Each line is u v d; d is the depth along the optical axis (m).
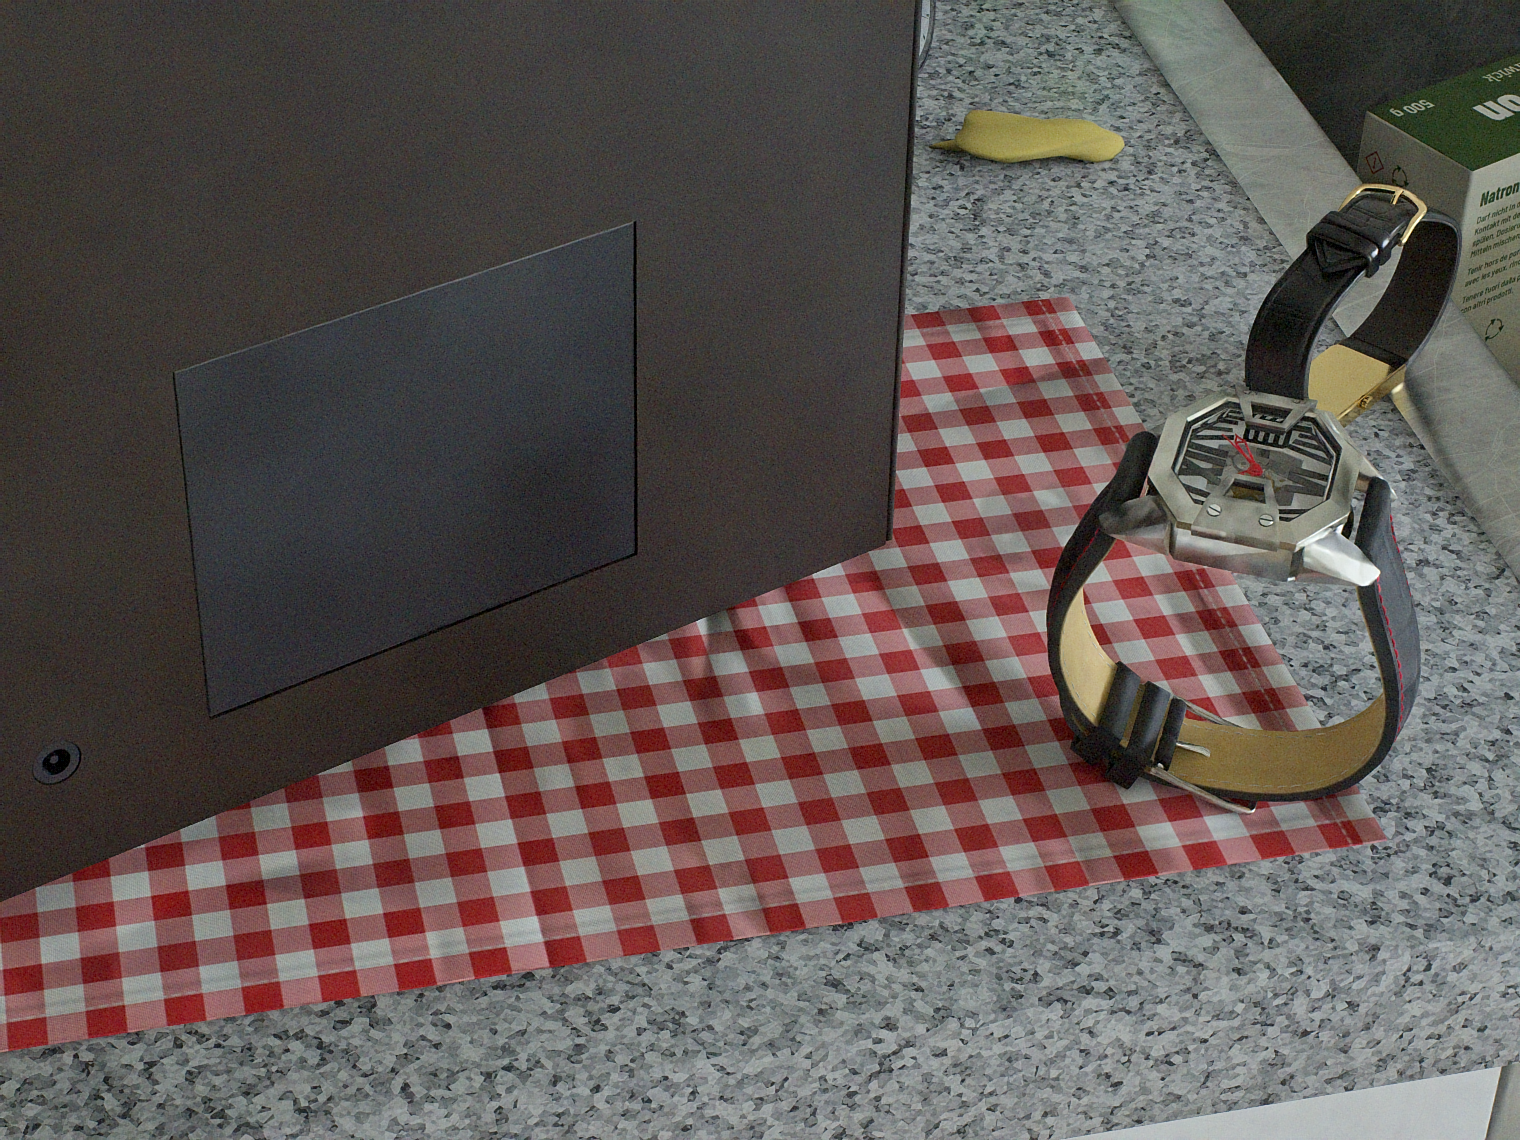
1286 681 0.710
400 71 0.590
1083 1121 0.653
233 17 0.563
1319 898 0.656
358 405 0.626
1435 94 1.031
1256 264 0.855
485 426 0.649
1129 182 0.888
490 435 0.651
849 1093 0.631
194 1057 0.614
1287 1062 0.657
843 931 0.645
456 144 0.607
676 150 0.640
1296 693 0.707
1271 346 0.766
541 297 0.640
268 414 0.614
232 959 0.633
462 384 0.639
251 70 0.571
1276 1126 0.728
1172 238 0.865
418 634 0.667
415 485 0.645
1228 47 0.950
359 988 0.627
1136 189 0.885
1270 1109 0.724
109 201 0.567
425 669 0.673
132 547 0.610
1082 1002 0.631
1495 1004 0.661
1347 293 0.764
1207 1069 0.652
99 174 0.563
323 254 0.601
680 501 0.693
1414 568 0.747
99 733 0.629
